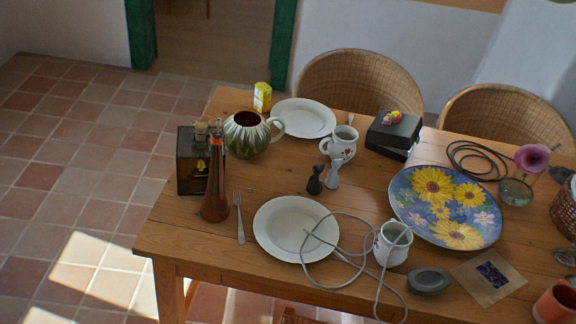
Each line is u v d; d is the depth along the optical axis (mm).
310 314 2017
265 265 1251
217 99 1799
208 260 1240
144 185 2462
